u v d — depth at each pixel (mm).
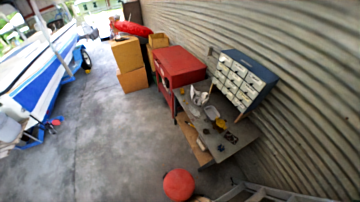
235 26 780
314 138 469
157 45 1704
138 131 1717
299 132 551
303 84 476
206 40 1179
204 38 1183
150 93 2246
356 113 251
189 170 1337
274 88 674
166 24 1980
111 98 2199
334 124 349
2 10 2393
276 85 640
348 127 291
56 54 1509
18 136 812
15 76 804
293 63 495
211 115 970
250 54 756
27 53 1395
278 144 737
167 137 1644
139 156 1468
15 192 947
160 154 1484
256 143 965
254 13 592
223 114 974
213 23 968
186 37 1532
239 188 933
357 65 215
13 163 1226
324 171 406
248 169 1151
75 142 1581
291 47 470
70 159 1397
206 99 973
